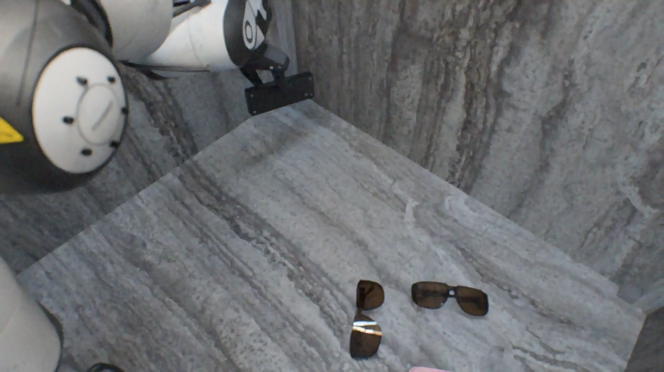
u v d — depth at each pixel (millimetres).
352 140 1064
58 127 194
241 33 548
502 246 866
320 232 888
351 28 881
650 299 741
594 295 797
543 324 761
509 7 623
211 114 999
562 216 801
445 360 721
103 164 238
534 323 763
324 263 841
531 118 714
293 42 1044
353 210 924
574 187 741
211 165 1010
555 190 774
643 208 674
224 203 937
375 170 1000
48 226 819
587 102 630
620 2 523
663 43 519
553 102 668
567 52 605
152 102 850
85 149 210
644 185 649
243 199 944
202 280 817
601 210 732
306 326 759
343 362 719
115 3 293
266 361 720
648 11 509
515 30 639
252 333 751
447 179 969
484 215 916
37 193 213
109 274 825
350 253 855
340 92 1048
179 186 968
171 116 908
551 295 797
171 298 793
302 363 718
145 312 775
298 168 1004
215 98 981
